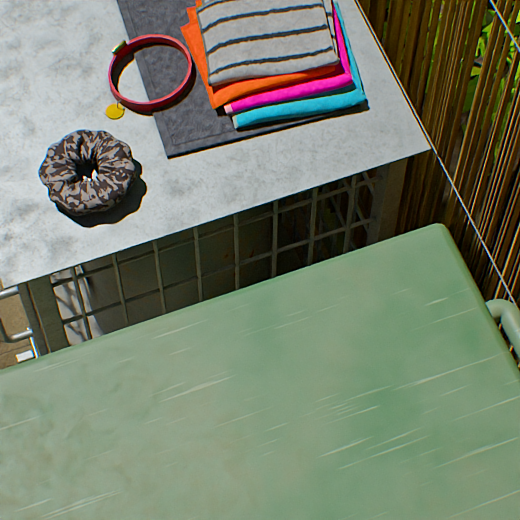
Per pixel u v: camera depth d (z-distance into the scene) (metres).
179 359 1.331
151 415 1.303
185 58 1.642
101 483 1.272
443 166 1.734
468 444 1.291
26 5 1.684
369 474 1.277
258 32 1.617
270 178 1.569
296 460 1.283
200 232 1.897
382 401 1.311
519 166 1.545
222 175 1.570
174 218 1.544
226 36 1.618
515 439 1.293
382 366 1.328
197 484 1.271
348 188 1.658
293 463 1.281
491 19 1.987
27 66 1.641
